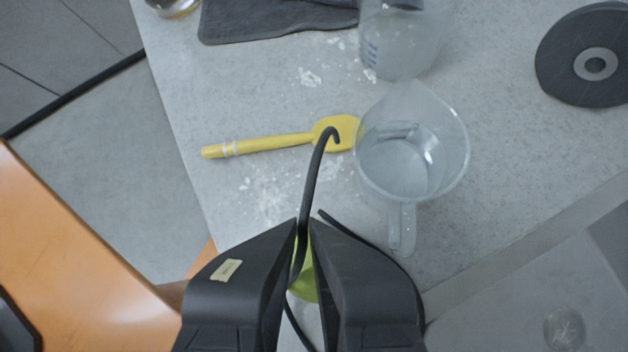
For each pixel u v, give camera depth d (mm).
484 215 244
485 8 295
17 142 1438
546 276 411
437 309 228
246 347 62
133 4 354
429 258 241
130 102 1407
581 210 234
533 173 248
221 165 283
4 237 283
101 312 251
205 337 63
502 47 282
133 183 1292
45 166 1375
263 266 80
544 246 230
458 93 275
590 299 395
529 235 234
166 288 551
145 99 1400
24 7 944
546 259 416
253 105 295
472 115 268
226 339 63
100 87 1456
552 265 413
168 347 238
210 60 316
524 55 277
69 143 1391
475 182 252
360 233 252
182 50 324
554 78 247
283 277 113
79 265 265
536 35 281
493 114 266
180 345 61
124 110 1399
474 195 249
